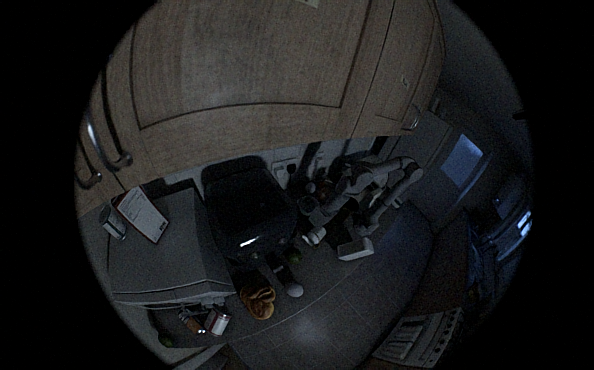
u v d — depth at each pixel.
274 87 0.142
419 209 2.299
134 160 0.070
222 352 0.331
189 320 0.167
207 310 0.234
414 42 0.168
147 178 0.093
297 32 0.098
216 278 0.256
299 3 0.065
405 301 0.934
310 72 0.150
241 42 0.081
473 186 1.073
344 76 0.180
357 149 1.062
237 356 0.351
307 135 0.222
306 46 0.118
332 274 0.498
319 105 0.194
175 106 0.085
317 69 0.151
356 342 0.609
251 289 0.363
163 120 0.081
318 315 0.869
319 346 0.594
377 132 0.371
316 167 0.885
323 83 0.173
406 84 0.294
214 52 0.074
